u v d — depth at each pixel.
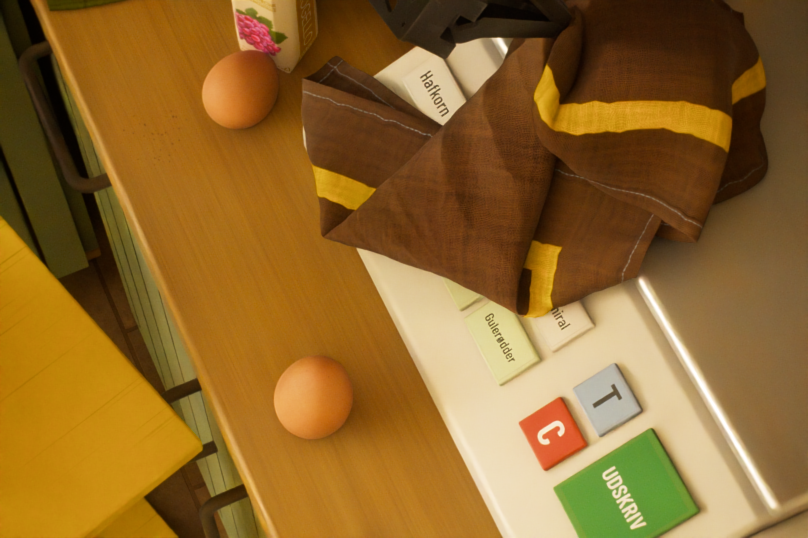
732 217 0.914
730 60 0.880
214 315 1.002
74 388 1.055
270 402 0.977
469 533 0.941
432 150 0.943
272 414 0.973
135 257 1.424
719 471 0.870
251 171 1.047
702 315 0.887
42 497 1.022
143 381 1.057
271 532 0.943
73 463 1.032
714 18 0.883
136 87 1.075
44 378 1.058
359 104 0.996
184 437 1.040
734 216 0.914
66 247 1.858
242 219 1.031
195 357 0.991
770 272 0.898
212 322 1.000
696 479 0.873
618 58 0.872
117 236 1.566
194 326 0.999
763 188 0.922
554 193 0.926
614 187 0.904
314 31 1.070
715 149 0.872
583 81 0.882
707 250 0.904
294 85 1.076
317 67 1.082
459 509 0.948
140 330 1.868
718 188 0.920
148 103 1.069
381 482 0.955
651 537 0.871
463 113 0.929
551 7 0.858
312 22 1.059
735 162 0.921
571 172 0.920
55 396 1.052
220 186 1.042
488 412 0.928
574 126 0.874
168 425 1.044
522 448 0.915
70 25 1.096
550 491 0.902
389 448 0.964
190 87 1.075
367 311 1.003
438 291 0.958
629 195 0.905
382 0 0.810
